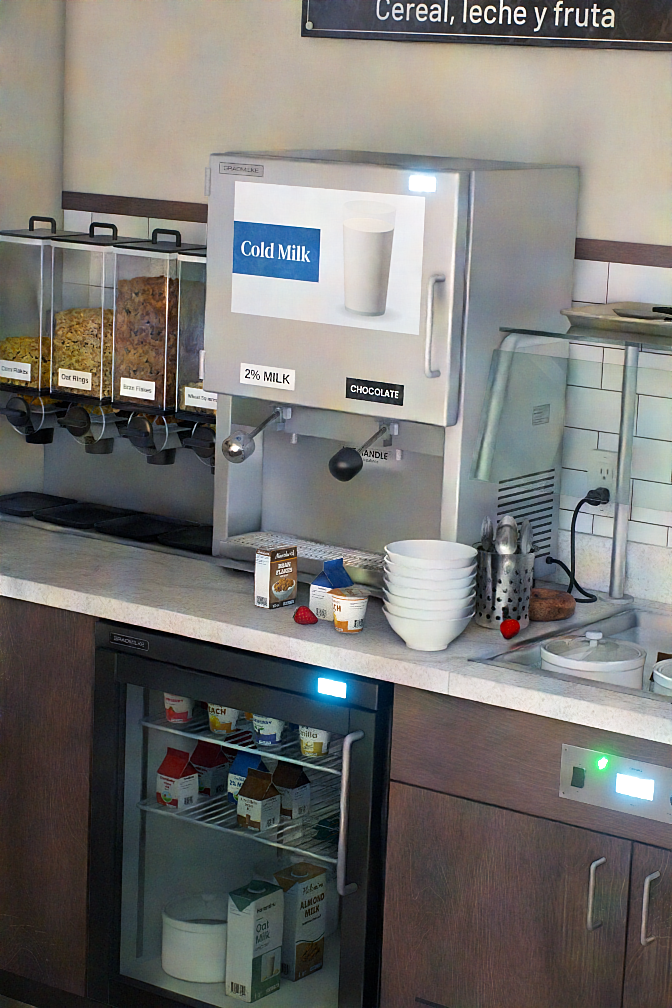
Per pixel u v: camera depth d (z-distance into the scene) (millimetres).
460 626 3879
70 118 4999
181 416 4550
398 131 4529
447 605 3851
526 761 3736
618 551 4290
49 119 4975
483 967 3836
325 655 3912
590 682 3737
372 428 4165
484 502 4152
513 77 4368
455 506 4085
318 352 4154
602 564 4369
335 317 4122
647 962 3656
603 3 4219
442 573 3836
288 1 4637
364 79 4558
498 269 4079
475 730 3784
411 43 4486
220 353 4280
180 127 4833
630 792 3629
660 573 4302
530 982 3787
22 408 4790
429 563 3832
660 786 3598
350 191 4069
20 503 4897
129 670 4169
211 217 4251
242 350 4250
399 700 3863
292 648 3950
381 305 4063
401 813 3890
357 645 3915
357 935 3953
